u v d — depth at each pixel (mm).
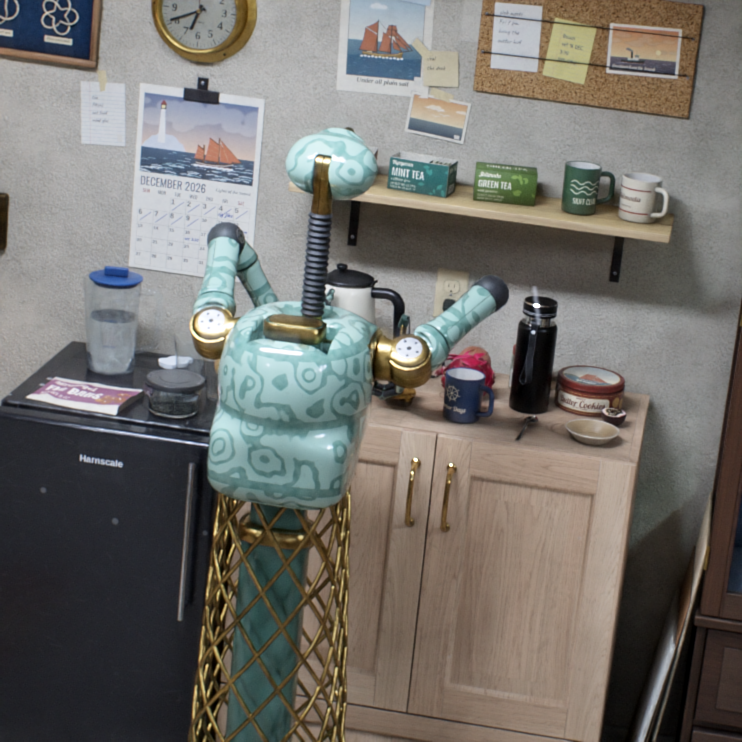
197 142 4350
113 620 4073
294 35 4263
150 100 4342
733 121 4174
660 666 4149
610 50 4162
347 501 3645
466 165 4281
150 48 4317
